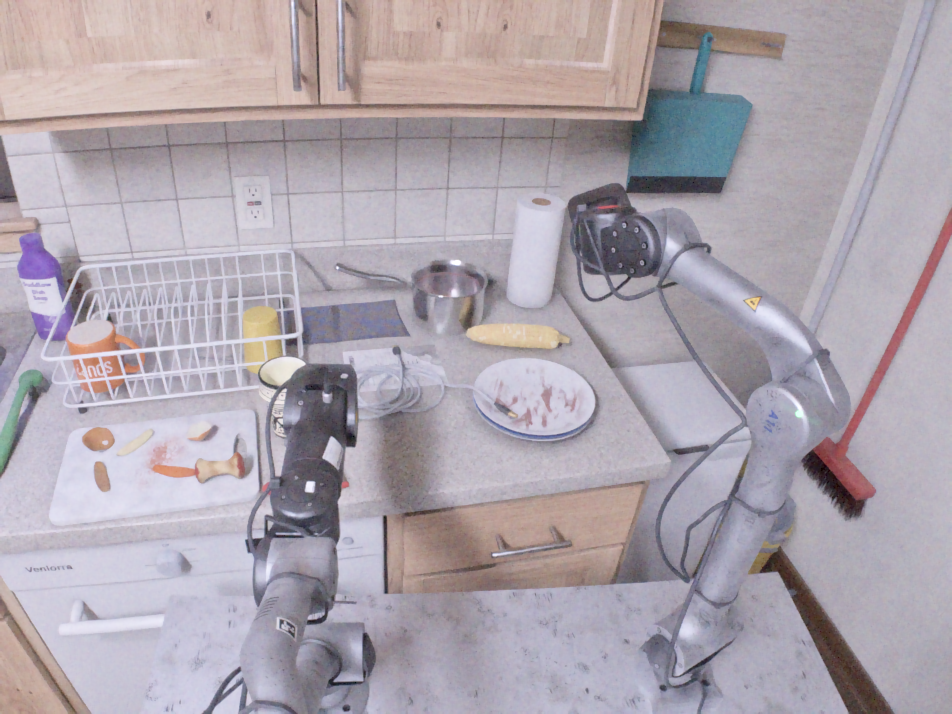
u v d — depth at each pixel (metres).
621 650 0.861
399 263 1.437
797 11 1.315
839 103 1.468
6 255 1.237
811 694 0.811
